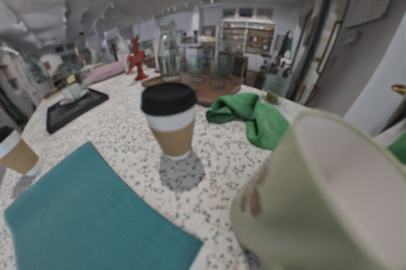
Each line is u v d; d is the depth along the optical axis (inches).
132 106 11.94
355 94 11.86
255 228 2.22
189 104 4.14
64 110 12.00
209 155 6.98
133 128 8.98
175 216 4.32
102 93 14.34
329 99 20.97
